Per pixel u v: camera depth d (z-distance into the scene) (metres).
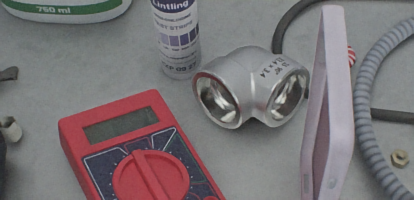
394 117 0.467
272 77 0.441
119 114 0.452
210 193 0.418
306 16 0.525
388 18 0.521
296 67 0.446
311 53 0.506
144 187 0.420
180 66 0.484
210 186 0.421
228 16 0.528
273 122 0.458
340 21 0.317
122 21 0.531
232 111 0.474
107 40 0.522
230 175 0.457
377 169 0.432
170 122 0.450
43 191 0.457
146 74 0.503
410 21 0.503
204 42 0.516
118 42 0.520
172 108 0.487
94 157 0.429
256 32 0.519
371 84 0.472
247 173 0.457
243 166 0.460
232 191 0.450
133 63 0.509
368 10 0.526
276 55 0.455
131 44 0.519
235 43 0.514
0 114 0.491
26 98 0.498
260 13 0.529
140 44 0.518
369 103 0.462
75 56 0.515
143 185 0.421
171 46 0.466
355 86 0.471
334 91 0.296
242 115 0.447
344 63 0.304
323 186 0.317
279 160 0.461
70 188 0.457
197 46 0.478
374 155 0.437
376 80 0.491
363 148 0.443
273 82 0.440
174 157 0.432
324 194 0.323
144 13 0.534
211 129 0.476
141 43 0.519
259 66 0.448
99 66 0.509
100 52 0.516
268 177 0.455
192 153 0.436
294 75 0.468
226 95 0.477
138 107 0.457
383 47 0.490
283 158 0.461
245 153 0.465
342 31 0.314
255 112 0.452
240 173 0.457
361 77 0.473
